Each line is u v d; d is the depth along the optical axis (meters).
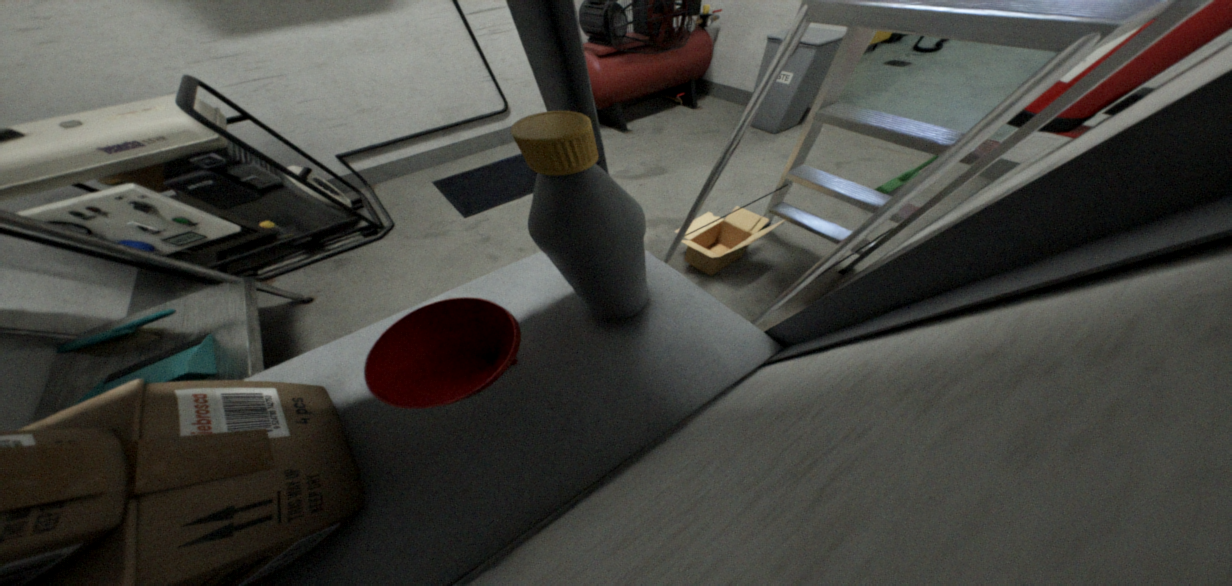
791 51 0.349
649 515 0.116
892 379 0.097
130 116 0.760
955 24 0.251
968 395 0.066
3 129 0.700
